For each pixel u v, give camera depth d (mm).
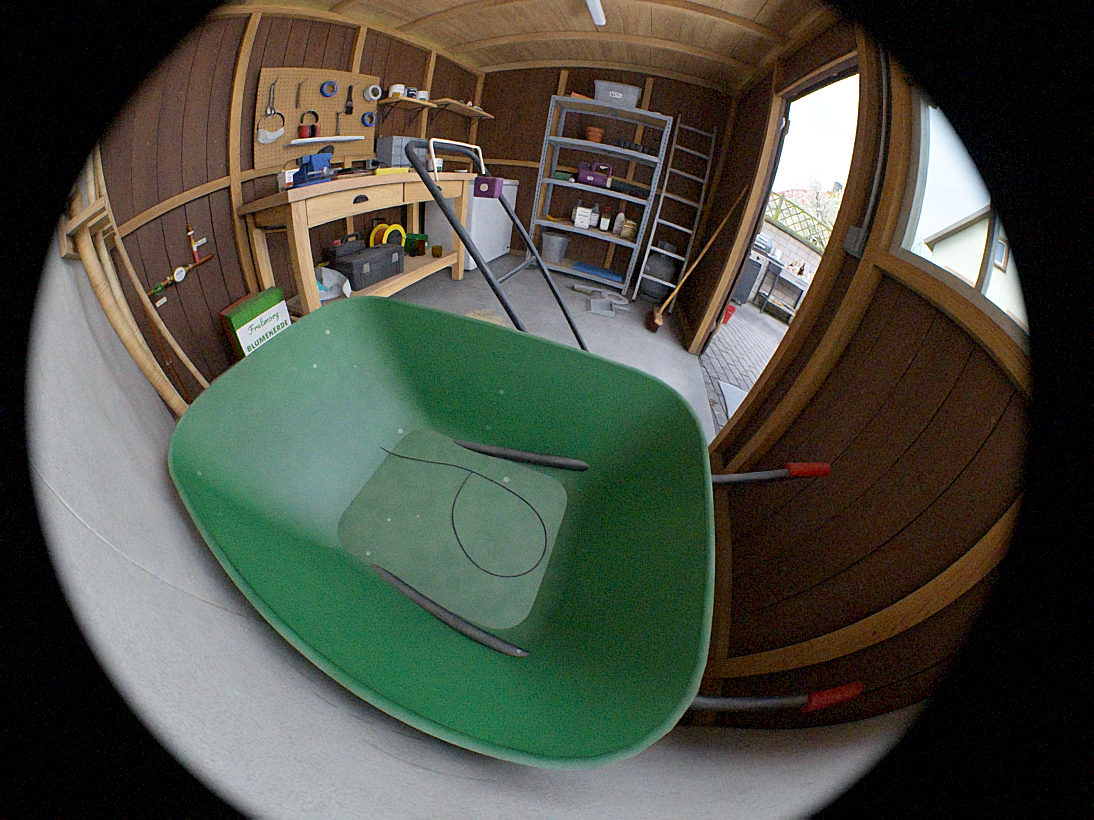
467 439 647
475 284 2187
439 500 535
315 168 632
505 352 580
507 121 2039
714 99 1259
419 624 315
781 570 501
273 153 705
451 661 248
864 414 382
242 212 717
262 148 626
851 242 385
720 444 1082
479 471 600
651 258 2333
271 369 442
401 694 150
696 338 1796
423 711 138
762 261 2822
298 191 656
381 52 768
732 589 662
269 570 216
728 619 587
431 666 220
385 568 415
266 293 872
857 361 428
